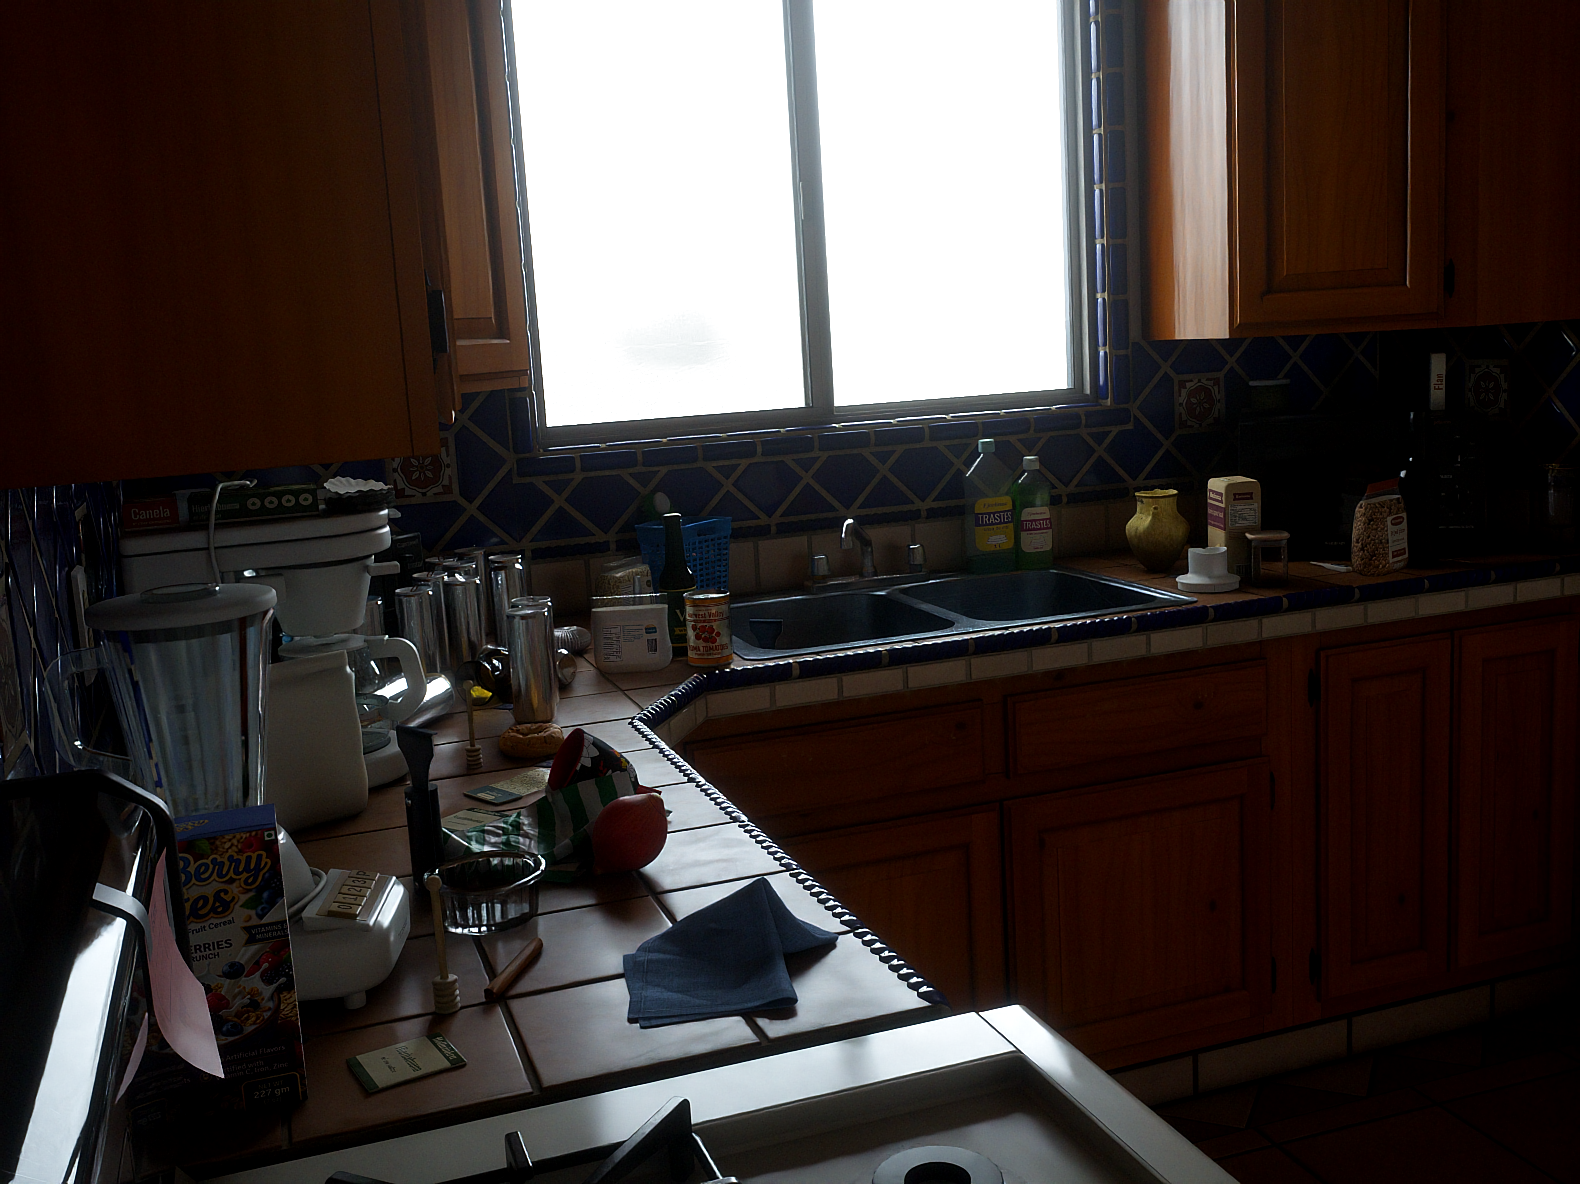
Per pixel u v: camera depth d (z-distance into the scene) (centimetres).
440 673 235.0
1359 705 278.6
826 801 245.6
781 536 305.1
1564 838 298.8
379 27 98.3
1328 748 277.1
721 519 286.1
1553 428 302.3
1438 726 284.7
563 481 289.0
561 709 217.7
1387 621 276.0
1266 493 304.3
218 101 95.8
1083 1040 268.0
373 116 98.9
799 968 125.0
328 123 98.0
